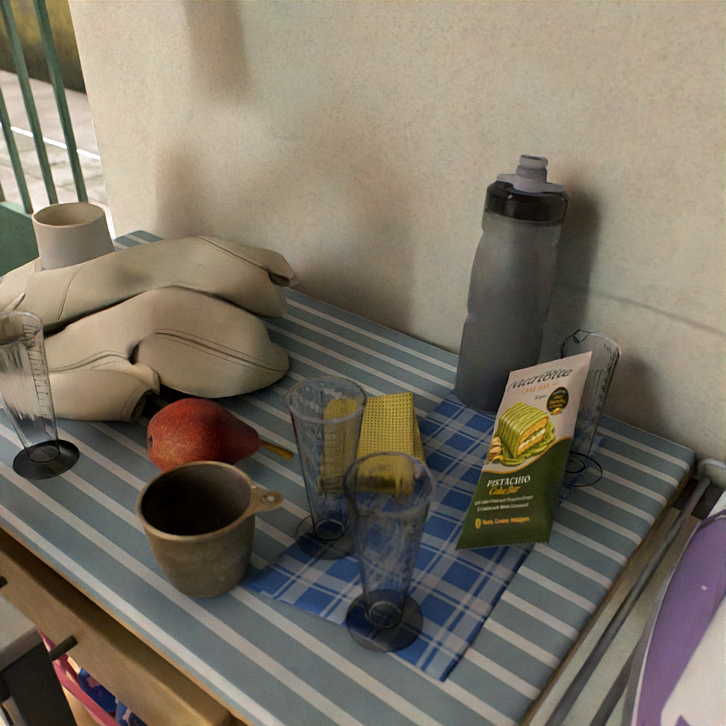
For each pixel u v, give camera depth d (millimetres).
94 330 674
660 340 637
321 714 427
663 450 643
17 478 582
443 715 429
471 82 629
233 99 808
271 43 739
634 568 779
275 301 723
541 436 542
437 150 682
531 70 593
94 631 544
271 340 770
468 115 646
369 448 601
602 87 566
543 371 608
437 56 637
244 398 683
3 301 683
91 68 930
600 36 549
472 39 611
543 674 457
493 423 662
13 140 1506
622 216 605
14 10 4992
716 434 647
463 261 724
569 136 600
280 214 849
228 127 833
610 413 704
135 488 577
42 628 637
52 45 1276
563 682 944
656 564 566
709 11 500
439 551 533
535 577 518
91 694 1062
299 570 512
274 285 724
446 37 624
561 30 564
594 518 570
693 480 660
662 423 675
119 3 844
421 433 645
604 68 559
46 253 841
